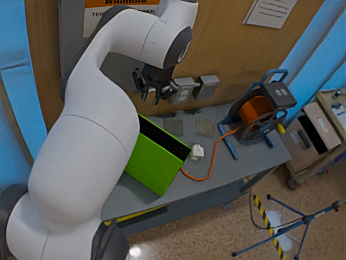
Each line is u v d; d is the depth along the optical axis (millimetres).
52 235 277
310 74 1726
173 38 429
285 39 1087
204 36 912
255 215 2045
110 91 318
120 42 441
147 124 864
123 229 1443
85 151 266
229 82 1261
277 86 1071
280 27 990
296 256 1881
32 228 276
